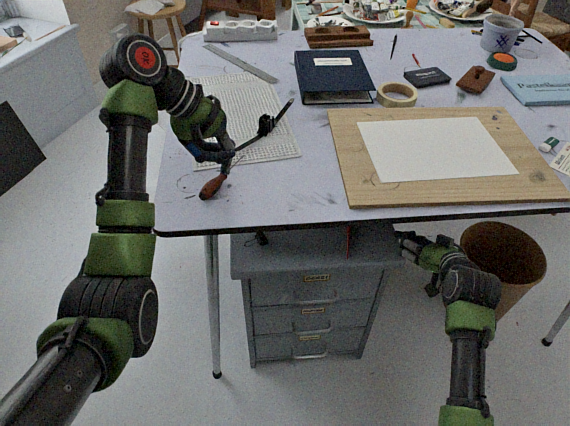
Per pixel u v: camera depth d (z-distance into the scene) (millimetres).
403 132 940
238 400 1249
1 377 1276
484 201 794
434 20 1543
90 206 1803
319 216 772
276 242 972
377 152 886
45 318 1423
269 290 1007
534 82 1121
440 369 1326
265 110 1011
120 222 533
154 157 2045
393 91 1089
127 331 463
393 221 780
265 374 1306
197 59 1197
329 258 942
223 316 1446
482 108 1022
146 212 554
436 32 1368
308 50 1164
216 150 739
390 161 866
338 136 927
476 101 1068
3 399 340
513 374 1317
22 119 1933
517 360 1350
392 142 912
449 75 1162
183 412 1221
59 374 374
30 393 336
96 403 1231
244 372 1309
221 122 661
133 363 1321
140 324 495
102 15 2219
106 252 518
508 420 1218
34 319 1419
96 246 522
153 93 568
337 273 983
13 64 1790
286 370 1317
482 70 1082
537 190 816
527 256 1350
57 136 2149
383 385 1288
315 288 1020
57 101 2093
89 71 2249
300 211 780
